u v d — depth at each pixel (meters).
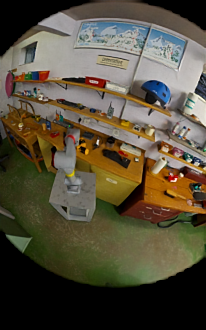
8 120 1.096
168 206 0.755
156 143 1.136
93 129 1.277
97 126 1.244
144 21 0.433
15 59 0.859
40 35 0.604
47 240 0.693
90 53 0.763
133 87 0.880
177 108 0.853
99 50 0.730
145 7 0.231
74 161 0.322
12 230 0.377
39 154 1.348
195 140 0.951
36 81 0.849
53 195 0.558
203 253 0.618
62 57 0.826
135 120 1.065
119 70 0.818
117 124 0.956
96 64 0.827
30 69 0.975
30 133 1.071
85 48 0.734
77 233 0.939
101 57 0.770
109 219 1.234
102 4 0.249
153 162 1.217
